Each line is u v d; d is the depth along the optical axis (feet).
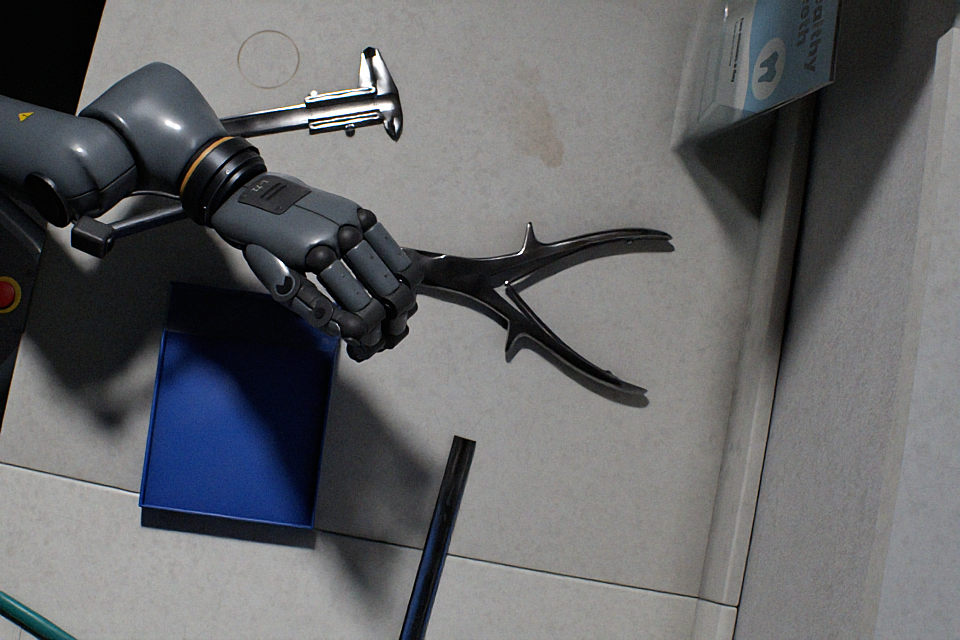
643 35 3.570
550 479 3.368
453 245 3.434
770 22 3.202
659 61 3.563
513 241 3.451
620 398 3.416
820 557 2.686
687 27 3.586
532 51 3.533
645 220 3.493
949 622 2.135
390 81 3.472
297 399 3.310
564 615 3.320
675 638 3.338
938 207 2.242
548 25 3.548
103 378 3.298
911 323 2.253
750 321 3.406
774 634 2.858
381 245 2.874
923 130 2.586
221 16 3.466
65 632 3.179
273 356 3.320
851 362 2.751
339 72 3.474
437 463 3.348
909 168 2.628
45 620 3.174
